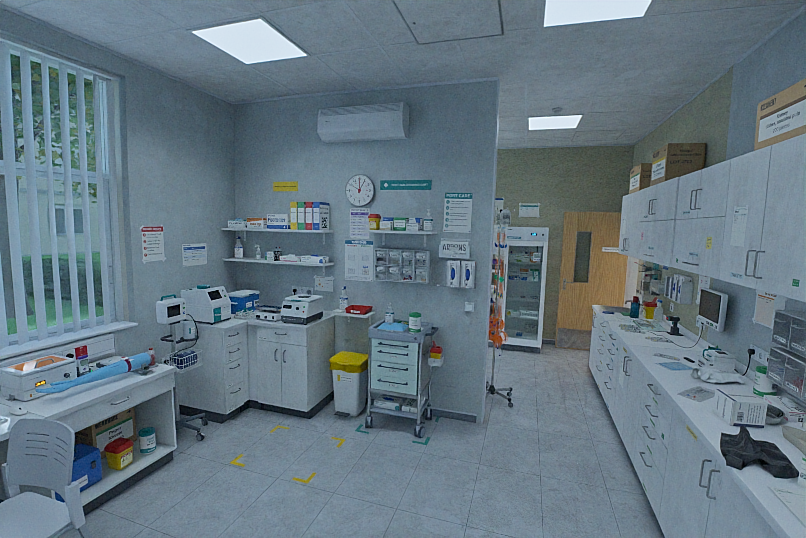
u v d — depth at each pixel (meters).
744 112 2.676
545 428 3.562
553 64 3.001
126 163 3.075
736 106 2.788
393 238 3.729
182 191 3.587
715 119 3.115
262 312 3.702
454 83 3.412
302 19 2.424
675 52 2.707
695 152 3.264
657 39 2.535
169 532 2.233
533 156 6.036
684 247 2.797
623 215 4.662
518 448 3.226
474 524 2.373
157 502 2.475
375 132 3.524
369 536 2.262
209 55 2.968
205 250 3.893
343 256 3.909
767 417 1.832
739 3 2.079
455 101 3.429
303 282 4.080
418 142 3.566
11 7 2.259
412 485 2.732
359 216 3.814
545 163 5.993
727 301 2.673
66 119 2.685
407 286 3.733
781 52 2.272
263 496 2.575
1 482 2.261
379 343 3.324
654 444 2.432
